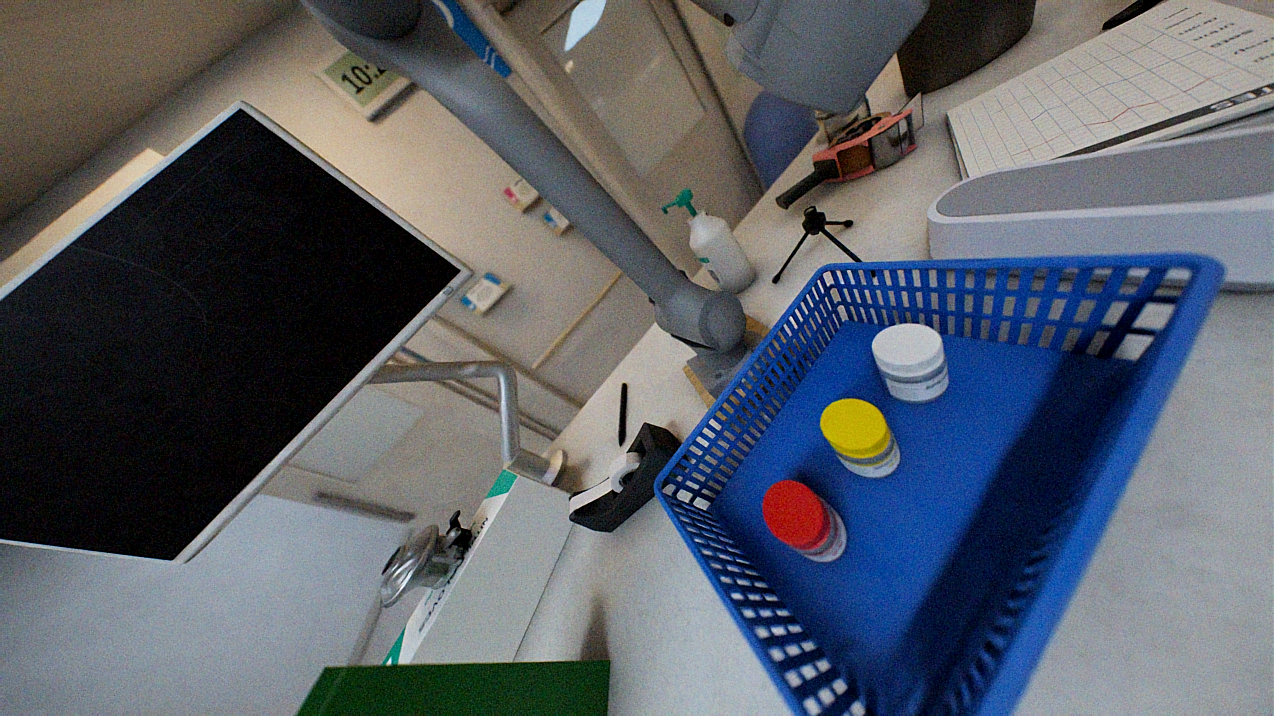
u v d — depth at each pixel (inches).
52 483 9.85
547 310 71.74
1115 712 4.65
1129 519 5.63
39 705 63.08
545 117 61.15
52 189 36.95
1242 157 5.89
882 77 28.05
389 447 59.12
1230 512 5.03
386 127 50.29
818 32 7.53
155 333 10.13
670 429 16.06
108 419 10.10
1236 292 6.46
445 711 6.73
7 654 65.01
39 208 36.85
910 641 6.38
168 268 9.91
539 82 54.63
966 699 4.92
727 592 6.55
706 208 84.69
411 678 6.60
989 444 7.51
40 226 37.20
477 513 14.93
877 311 11.21
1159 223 6.38
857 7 6.88
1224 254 6.03
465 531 13.81
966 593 6.29
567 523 16.05
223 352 11.02
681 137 75.88
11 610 69.27
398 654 11.45
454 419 63.24
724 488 11.62
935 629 6.26
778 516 7.53
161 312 10.07
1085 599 5.42
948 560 6.75
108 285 9.41
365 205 11.87
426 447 61.98
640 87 67.81
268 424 12.15
